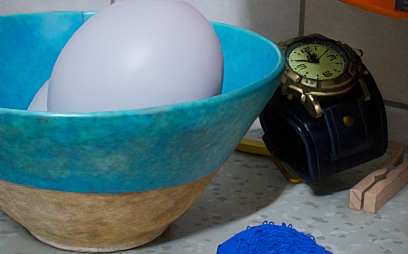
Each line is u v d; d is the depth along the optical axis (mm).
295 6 585
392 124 568
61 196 370
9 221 441
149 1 363
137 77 348
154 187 375
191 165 375
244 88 363
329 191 483
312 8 579
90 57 353
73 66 357
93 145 343
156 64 349
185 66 352
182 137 354
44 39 485
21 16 480
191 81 354
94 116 333
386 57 559
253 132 566
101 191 367
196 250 417
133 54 349
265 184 490
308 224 445
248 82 441
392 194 476
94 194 369
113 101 349
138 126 340
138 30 352
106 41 353
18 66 474
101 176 359
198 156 373
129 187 369
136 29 352
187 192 395
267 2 596
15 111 334
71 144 342
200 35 360
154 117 340
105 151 347
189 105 345
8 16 476
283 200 471
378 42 559
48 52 483
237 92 359
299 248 303
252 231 318
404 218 453
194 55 355
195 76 355
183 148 361
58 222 387
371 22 558
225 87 455
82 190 366
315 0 576
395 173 481
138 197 377
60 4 698
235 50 460
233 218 450
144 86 348
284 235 311
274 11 595
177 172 373
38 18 485
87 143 341
